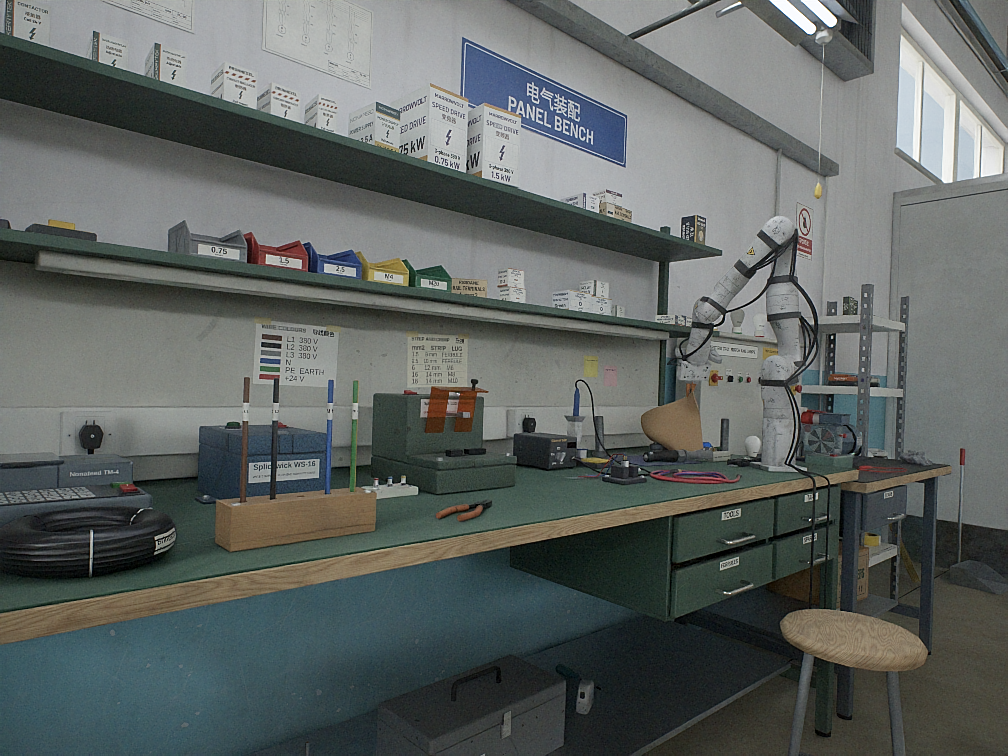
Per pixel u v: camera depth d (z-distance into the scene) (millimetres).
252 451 1130
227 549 871
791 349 1979
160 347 1385
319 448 1213
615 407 2348
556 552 1705
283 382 1564
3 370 1210
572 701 1829
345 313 1669
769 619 2537
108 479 1055
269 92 1365
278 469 1162
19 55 1039
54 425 1235
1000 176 3968
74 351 1283
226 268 1238
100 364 1312
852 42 3760
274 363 1549
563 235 2177
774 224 1958
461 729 1373
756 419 2907
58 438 1240
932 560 2735
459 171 1599
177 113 1252
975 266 4054
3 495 928
